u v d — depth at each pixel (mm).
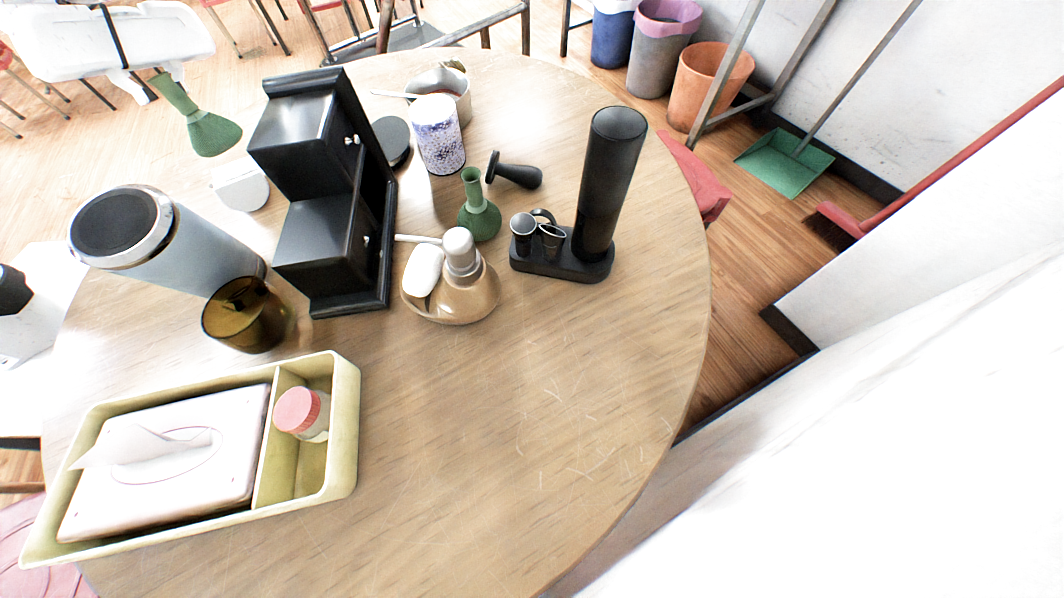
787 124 1592
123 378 467
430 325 474
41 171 1993
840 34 1309
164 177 707
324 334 479
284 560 344
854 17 1255
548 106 735
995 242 624
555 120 706
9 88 2645
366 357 456
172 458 349
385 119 705
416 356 451
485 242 546
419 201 609
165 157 1969
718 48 1608
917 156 1242
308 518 362
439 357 447
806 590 163
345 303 484
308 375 431
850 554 168
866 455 253
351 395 400
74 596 561
